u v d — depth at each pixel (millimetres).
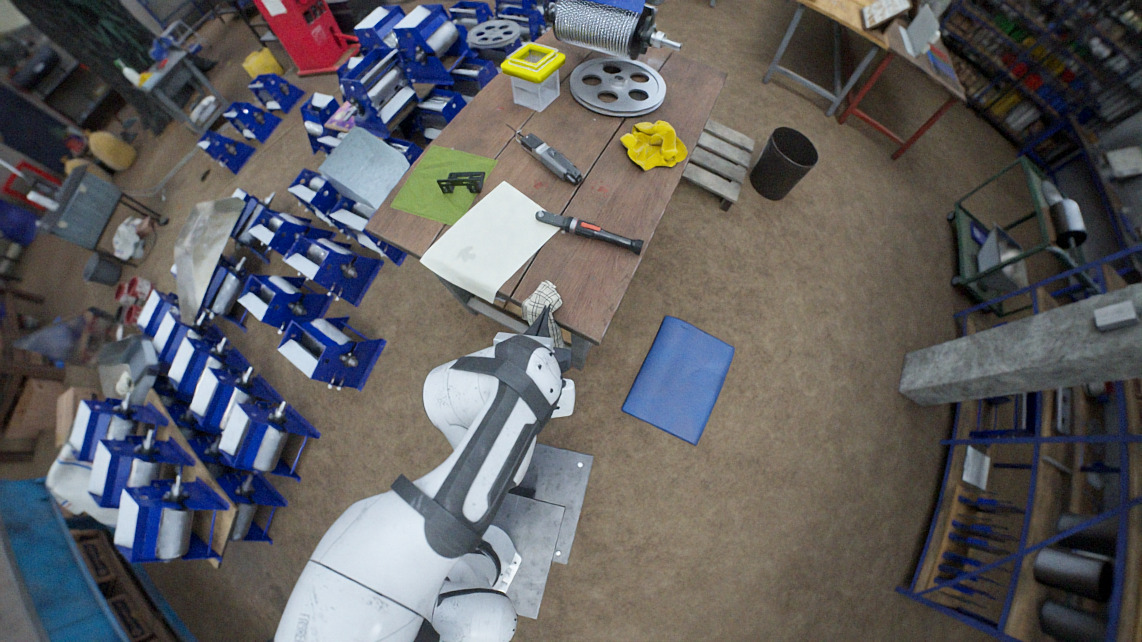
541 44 1048
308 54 2085
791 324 1635
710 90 980
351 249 1759
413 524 228
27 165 1870
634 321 1640
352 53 2260
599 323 755
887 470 1397
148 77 1421
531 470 1441
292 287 1463
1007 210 1980
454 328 1630
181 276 1301
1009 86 2045
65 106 2094
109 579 943
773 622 1203
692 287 1688
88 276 1534
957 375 1120
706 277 1704
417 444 1476
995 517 1235
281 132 2102
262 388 1483
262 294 1412
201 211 1463
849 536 1310
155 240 1848
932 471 1372
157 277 1749
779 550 1318
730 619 1225
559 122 921
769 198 1839
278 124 2133
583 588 1297
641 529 1375
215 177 2012
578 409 1528
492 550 677
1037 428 837
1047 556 599
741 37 2395
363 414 1508
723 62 2247
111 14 1277
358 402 1524
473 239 812
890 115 2207
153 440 969
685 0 2582
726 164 1771
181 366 1223
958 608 986
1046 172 2150
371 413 1511
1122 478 438
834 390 1534
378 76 1256
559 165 825
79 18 1061
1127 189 1214
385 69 1268
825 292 1687
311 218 1831
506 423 317
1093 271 1520
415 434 1489
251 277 1331
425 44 1392
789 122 2063
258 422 1163
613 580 1307
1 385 1005
